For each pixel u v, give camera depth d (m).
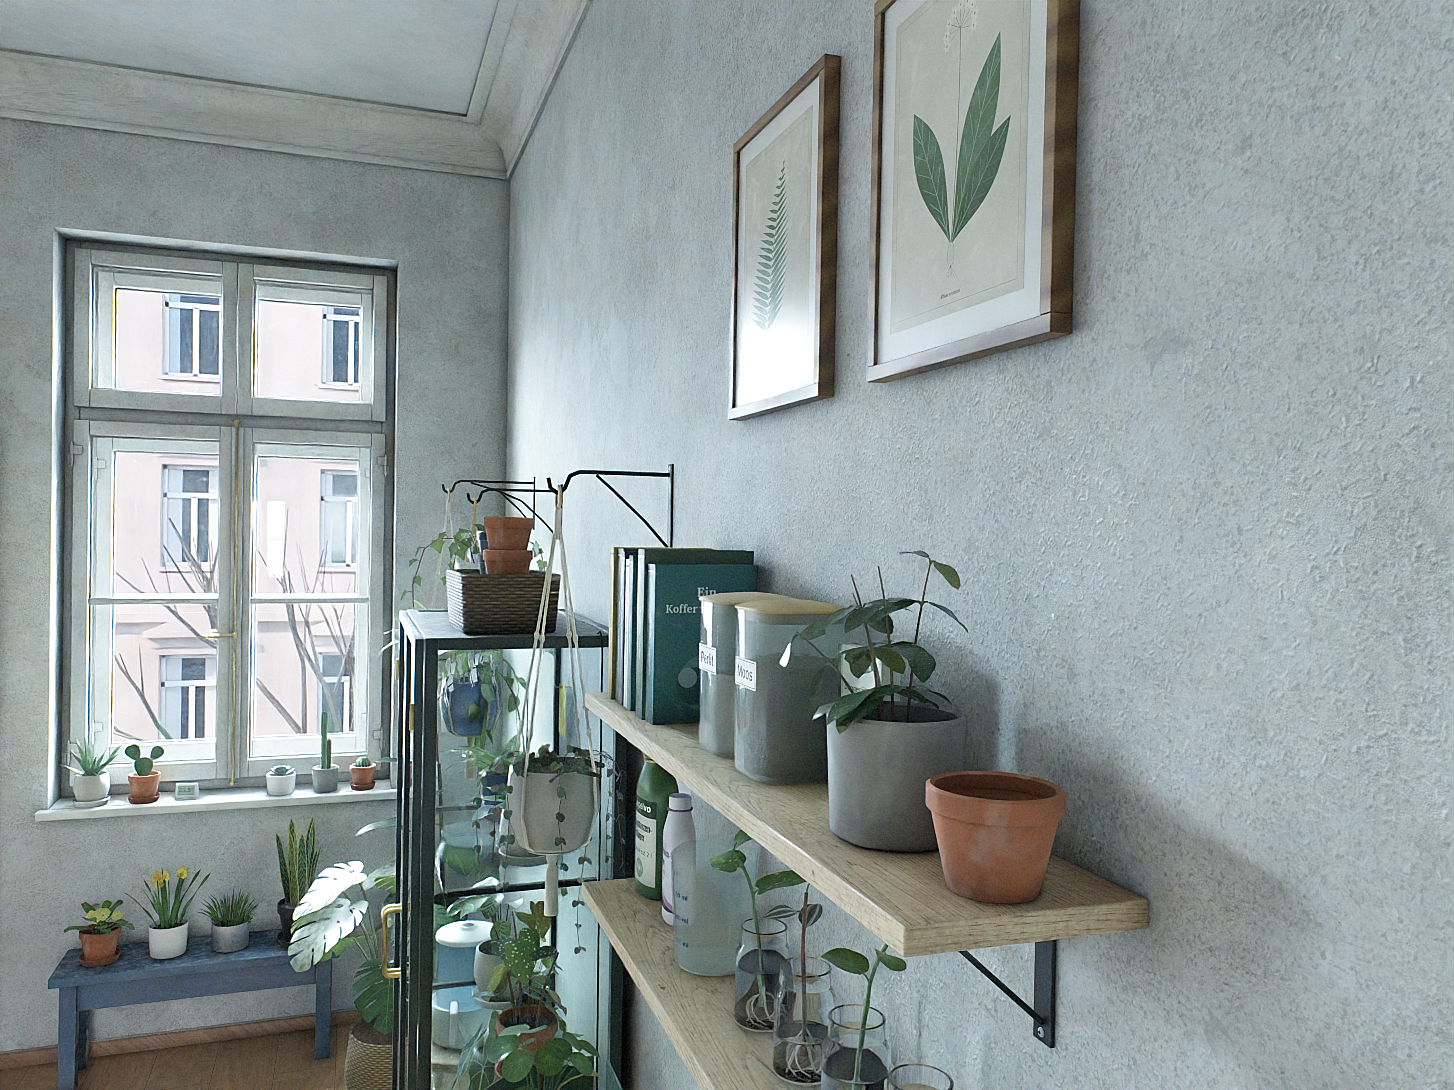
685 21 1.938
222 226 3.809
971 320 0.995
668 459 2.007
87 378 3.788
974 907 0.763
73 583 3.786
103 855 3.728
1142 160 0.807
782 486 1.473
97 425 3.801
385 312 4.101
